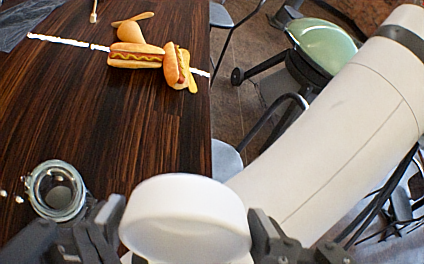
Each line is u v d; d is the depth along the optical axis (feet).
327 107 0.612
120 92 1.838
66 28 1.983
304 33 4.698
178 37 2.570
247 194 0.631
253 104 7.283
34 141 1.301
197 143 1.869
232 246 0.443
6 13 1.708
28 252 0.188
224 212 0.352
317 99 0.677
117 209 0.375
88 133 1.529
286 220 0.573
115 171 1.472
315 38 4.582
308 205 0.566
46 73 1.617
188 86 2.162
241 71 7.029
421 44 0.491
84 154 1.435
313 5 19.843
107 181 1.411
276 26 11.630
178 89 2.112
